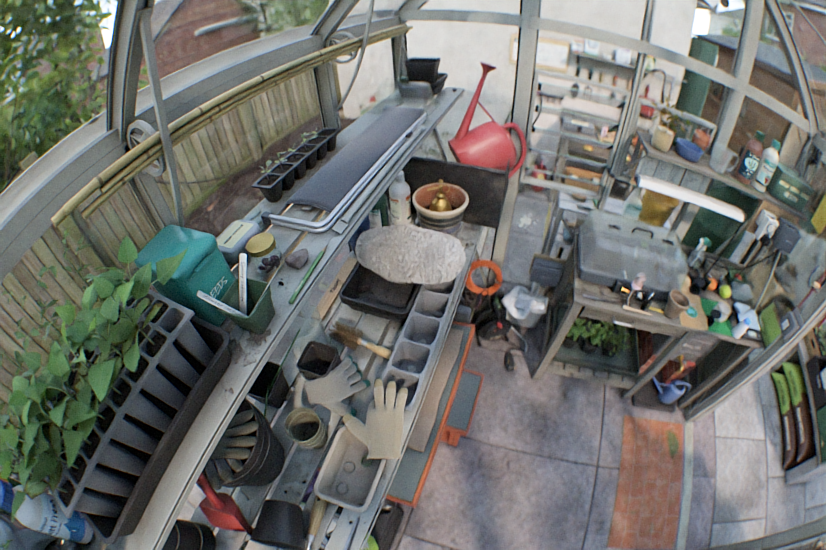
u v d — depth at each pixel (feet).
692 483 4.182
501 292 7.033
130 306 1.303
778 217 2.852
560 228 6.360
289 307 1.773
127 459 0.961
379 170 2.705
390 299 3.684
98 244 5.266
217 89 1.798
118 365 0.864
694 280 4.282
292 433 2.456
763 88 6.985
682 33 5.666
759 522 2.946
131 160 1.094
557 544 4.033
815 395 3.270
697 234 4.949
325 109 3.220
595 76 7.921
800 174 2.689
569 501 4.535
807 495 2.635
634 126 3.875
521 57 3.792
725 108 2.955
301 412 2.557
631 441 5.079
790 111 2.238
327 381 2.688
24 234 0.842
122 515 0.788
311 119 11.568
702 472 4.267
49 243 4.034
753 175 2.933
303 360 2.820
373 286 3.823
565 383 6.131
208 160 7.867
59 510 0.650
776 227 2.792
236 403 1.389
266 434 2.156
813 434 3.050
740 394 5.170
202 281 1.502
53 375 0.694
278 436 2.732
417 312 3.496
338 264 8.716
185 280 1.385
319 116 11.911
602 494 4.509
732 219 4.163
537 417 5.711
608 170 4.467
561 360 5.705
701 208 4.768
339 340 3.314
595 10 6.456
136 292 1.074
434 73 3.920
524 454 5.249
